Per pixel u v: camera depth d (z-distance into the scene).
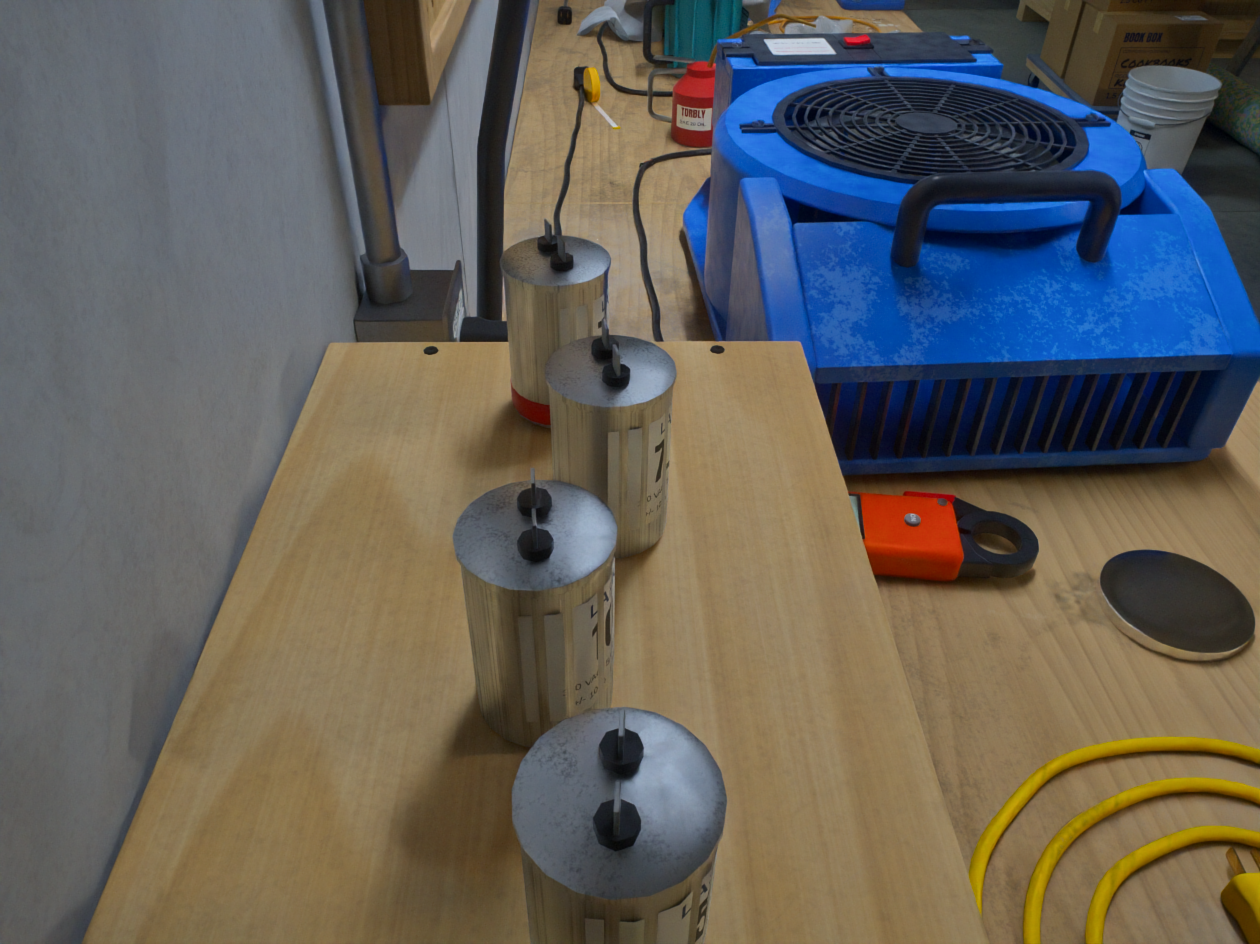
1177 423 0.773
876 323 0.730
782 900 0.240
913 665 0.644
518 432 0.390
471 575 0.236
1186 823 0.556
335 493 0.360
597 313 0.366
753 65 1.049
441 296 0.516
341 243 0.475
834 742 0.276
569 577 0.233
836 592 0.322
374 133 0.458
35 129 0.219
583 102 1.497
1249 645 0.661
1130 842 0.546
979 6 5.623
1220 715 0.615
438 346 0.441
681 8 1.543
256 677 0.292
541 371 0.374
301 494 0.359
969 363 0.719
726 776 0.267
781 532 0.345
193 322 0.302
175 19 0.291
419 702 0.286
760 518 0.351
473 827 0.254
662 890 0.173
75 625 0.234
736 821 0.257
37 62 0.220
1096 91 3.794
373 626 0.309
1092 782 0.576
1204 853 0.542
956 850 0.251
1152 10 3.791
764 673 0.295
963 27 5.265
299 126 0.410
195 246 0.304
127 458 0.260
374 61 0.530
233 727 0.278
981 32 5.190
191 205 0.302
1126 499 0.780
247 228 0.349
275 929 0.233
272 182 0.376
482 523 0.247
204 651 0.300
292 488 0.362
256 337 0.357
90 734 0.240
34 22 0.219
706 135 1.365
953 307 0.739
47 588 0.222
